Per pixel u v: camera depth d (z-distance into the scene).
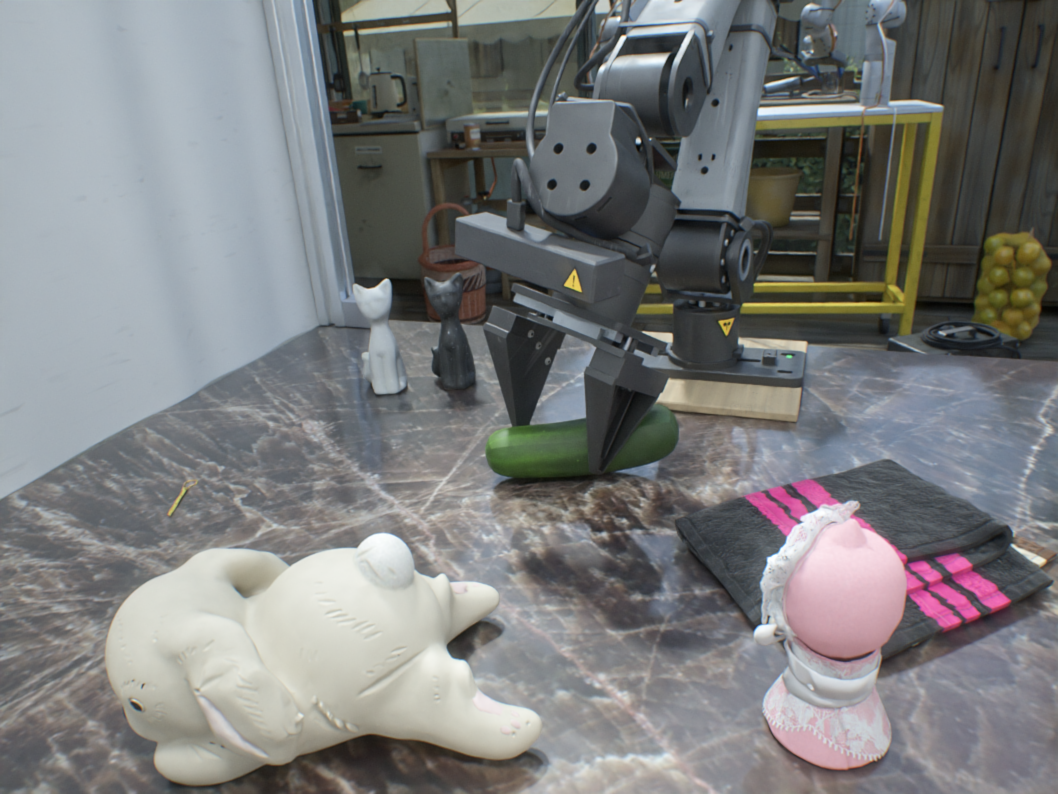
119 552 0.550
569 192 0.471
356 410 0.754
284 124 0.913
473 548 0.527
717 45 0.573
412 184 3.705
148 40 0.733
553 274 0.473
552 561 0.508
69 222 0.675
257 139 0.885
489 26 7.022
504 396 0.607
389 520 0.566
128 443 0.718
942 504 0.486
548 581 0.488
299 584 0.354
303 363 0.887
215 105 0.816
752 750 0.361
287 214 0.942
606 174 0.460
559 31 6.831
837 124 2.530
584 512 0.560
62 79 0.653
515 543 0.529
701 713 0.383
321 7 4.180
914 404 0.687
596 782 0.351
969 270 3.146
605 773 0.355
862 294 3.343
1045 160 2.906
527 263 0.486
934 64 2.906
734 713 0.382
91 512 0.604
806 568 0.326
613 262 0.459
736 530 0.487
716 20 0.563
